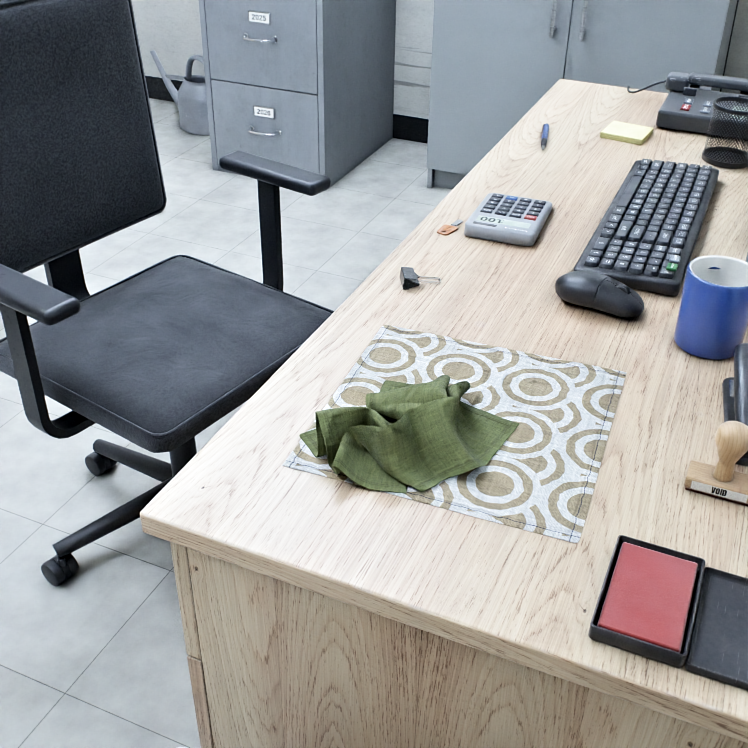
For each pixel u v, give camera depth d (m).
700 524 0.819
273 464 0.879
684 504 0.841
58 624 1.640
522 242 1.278
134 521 1.864
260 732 0.945
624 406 0.968
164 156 3.559
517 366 1.027
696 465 0.861
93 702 1.506
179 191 3.276
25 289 1.281
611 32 2.796
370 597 0.750
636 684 0.678
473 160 3.191
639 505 0.839
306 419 0.940
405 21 3.507
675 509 0.835
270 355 1.544
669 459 0.895
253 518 0.817
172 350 1.542
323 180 1.635
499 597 0.744
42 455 2.034
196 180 3.363
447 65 3.057
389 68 3.570
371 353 1.044
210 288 1.711
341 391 0.980
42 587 1.712
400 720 0.836
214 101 3.295
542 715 0.753
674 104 1.718
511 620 0.724
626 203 1.363
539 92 2.978
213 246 2.913
